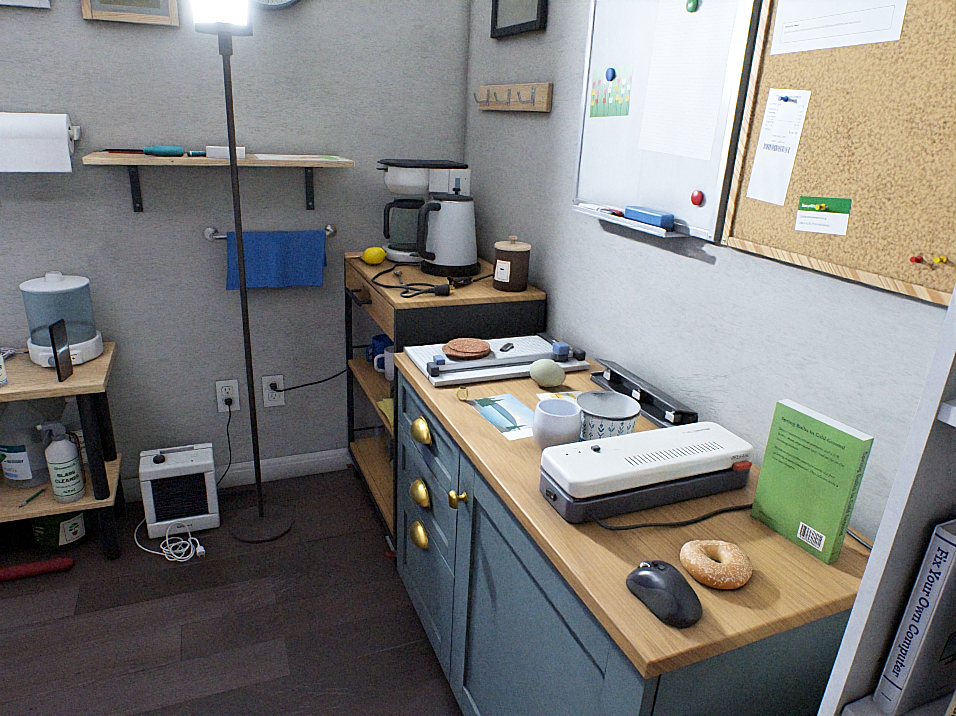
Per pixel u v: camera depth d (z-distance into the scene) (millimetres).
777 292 1061
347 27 1957
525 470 1065
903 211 843
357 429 2359
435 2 2028
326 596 1814
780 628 773
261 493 2064
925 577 595
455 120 2181
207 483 2006
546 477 975
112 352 1902
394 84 2066
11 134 1629
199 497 2014
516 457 1104
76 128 1737
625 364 1475
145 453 2010
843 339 957
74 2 1683
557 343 1502
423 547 1464
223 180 1971
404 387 1543
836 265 938
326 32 1939
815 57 940
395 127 2113
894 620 634
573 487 908
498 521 1071
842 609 815
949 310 516
